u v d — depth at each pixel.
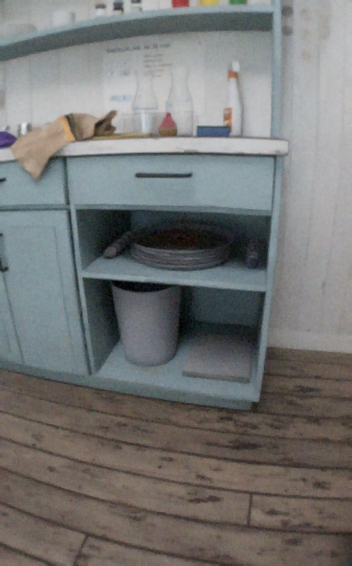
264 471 1.005
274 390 1.359
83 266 1.134
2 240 1.124
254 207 0.910
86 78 1.330
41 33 1.076
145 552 0.766
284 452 1.068
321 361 1.520
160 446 1.112
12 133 1.250
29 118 1.447
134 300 1.207
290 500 0.898
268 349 1.625
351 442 1.080
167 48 1.218
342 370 1.449
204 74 1.233
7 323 1.264
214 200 0.926
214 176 0.901
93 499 0.914
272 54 1.075
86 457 1.061
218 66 1.215
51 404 1.286
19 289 1.181
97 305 1.265
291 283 1.506
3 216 1.087
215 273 1.099
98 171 0.962
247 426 1.188
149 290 1.459
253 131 1.286
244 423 1.202
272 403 1.290
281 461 1.035
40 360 1.297
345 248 1.394
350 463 0.996
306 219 1.388
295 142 1.282
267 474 0.993
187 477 0.996
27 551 0.738
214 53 1.197
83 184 0.987
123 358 1.388
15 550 0.743
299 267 1.471
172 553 0.764
